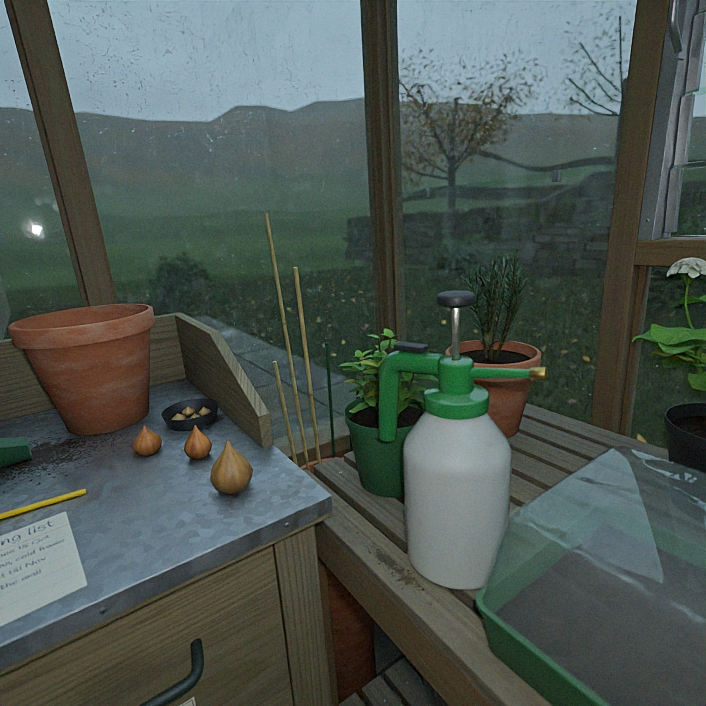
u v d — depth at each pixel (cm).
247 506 51.9
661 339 52.7
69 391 69.3
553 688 35.9
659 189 70.1
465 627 44.3
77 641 43.3
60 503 55.3
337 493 69.5
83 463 64.5
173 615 48.3
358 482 69.3
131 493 56.2
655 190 70.5
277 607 55.9
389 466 62.7
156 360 93.9
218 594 50.8
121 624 45.3
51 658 42.4
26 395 82.8
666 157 69.1
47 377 68.8
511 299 76.8
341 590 106.5
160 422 76.3
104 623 41.2
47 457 66.8
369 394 62.7
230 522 49.3
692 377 53.9
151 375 94.0
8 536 49.9
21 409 82.9
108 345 68.5
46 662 42.2
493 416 77.2
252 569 52.7
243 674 55.1
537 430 81.7
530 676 37.8
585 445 75.7
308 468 110.8
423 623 45.5
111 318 82.9
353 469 73.0
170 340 94.7
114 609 41.3
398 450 61.6
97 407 71.2
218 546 45.9
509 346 85.0
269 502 52.3
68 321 80.1
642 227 73.0
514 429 79.5
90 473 61.6
